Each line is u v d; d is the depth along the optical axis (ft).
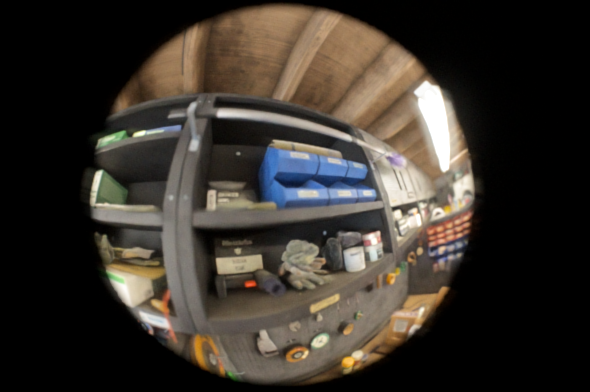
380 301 2.070
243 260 1.462
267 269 1.663
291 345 1.209
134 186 1.267
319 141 2.406
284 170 1.303
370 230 1.766
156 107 0.969
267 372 0.805
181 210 0.716
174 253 0.606
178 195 0.744
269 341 1.118
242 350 0.994
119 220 0.464
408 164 3.027
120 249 0.639
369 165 1.715
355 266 1.202
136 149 0.751
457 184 3.633
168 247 0.601
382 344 1.052
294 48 1.095
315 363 1.072
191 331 0.412
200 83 1.256
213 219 0.786
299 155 1.320
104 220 0.369
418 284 2.254
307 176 1.487
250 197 1.467
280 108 1.610
